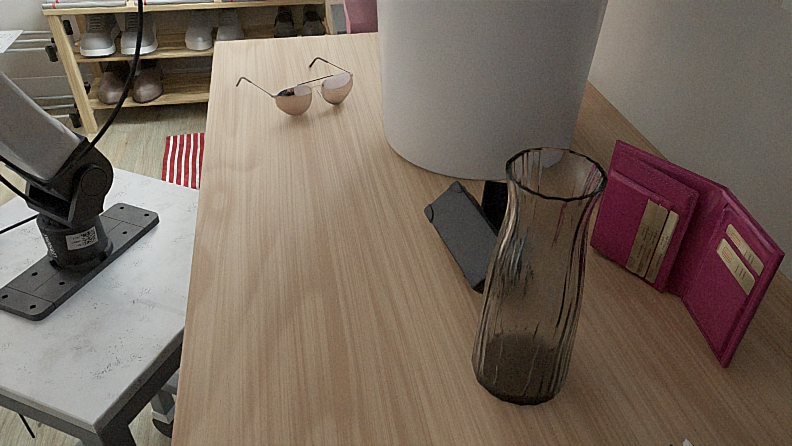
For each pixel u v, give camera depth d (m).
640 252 0.620
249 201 0.744
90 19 2.260
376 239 0.689
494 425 0.504
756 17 0.687
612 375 0.544
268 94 0.968
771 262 0.481
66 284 0.714
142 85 2.337
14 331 0.671
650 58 0.887
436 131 0.753
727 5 0.728
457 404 0.519
